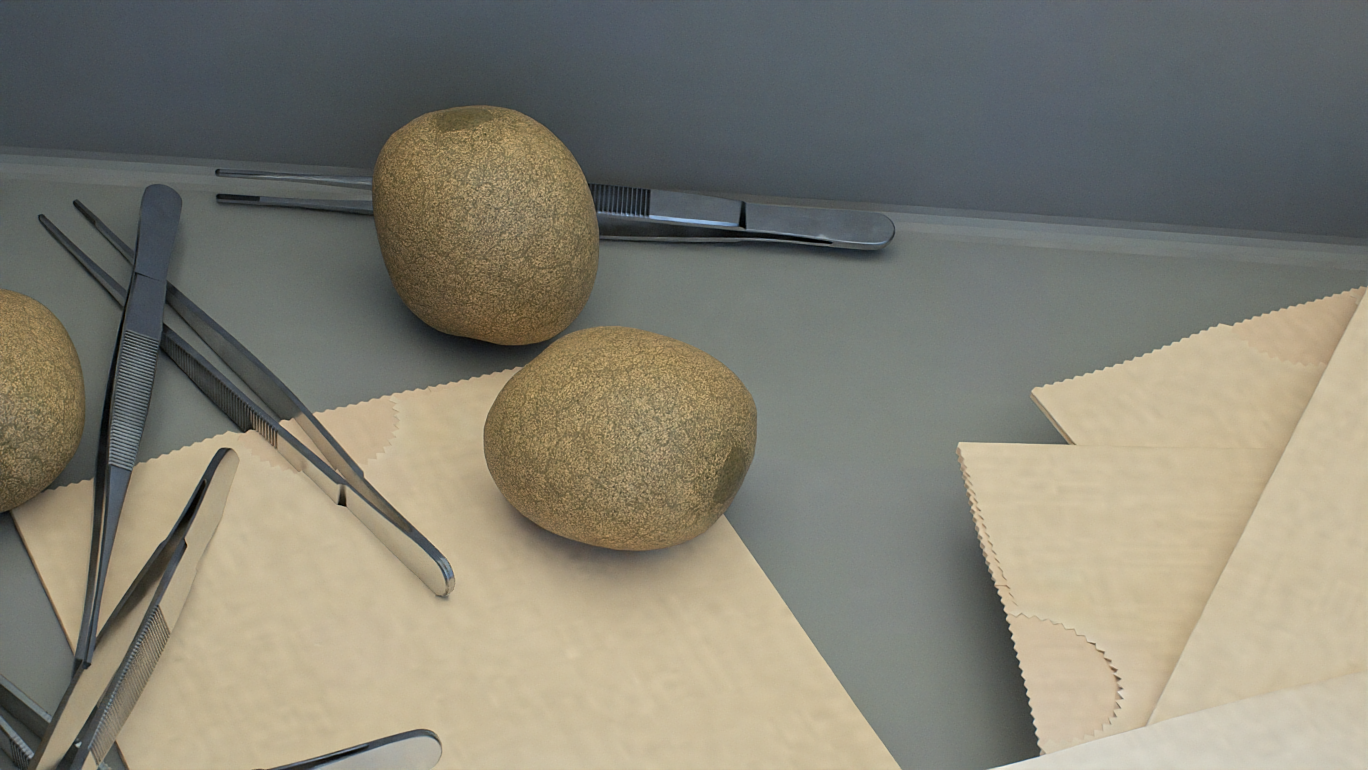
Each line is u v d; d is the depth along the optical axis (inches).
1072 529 26.64
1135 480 27.17
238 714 25.66
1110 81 29.45
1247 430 27.87
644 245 30.07
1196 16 28.98
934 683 26.49
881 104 29.68
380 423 27.97
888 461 28.27
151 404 28.19
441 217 27.68
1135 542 26.63
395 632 26.38
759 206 30.02
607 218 30.11
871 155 30.04
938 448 28.42
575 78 29.58
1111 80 29.44
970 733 26.14
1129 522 26.80
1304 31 29.05
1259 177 30.08
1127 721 25.07
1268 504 26.47
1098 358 29.37
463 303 28.04
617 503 26.14
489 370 28.76
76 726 25.02
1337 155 29.90
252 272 29.47
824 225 29.98
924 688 26.45
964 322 29.60
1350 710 24.99
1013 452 27.23
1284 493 26.57
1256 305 30.03
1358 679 25.24
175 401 28.24
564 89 29.66
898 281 29.94
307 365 28.66
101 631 25.56
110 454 26.79
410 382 28.59
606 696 26.00
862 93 29.61
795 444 28.35
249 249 29.69
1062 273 30.16
